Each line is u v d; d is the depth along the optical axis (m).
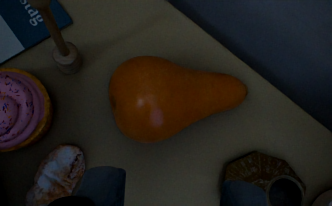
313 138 0.273
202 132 0.259
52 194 0.212
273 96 0.277
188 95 0.206
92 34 0.265
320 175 0.266
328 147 0.273
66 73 0.254
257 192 0.091
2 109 0.187
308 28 0.253
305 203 0.258
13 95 0.196
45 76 0.251
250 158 0.251
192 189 0.247
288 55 0.298
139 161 0.246
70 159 0.227
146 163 0.246
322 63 0.275
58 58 0.229
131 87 0.194
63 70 0.246
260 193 0.090
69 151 0.231
